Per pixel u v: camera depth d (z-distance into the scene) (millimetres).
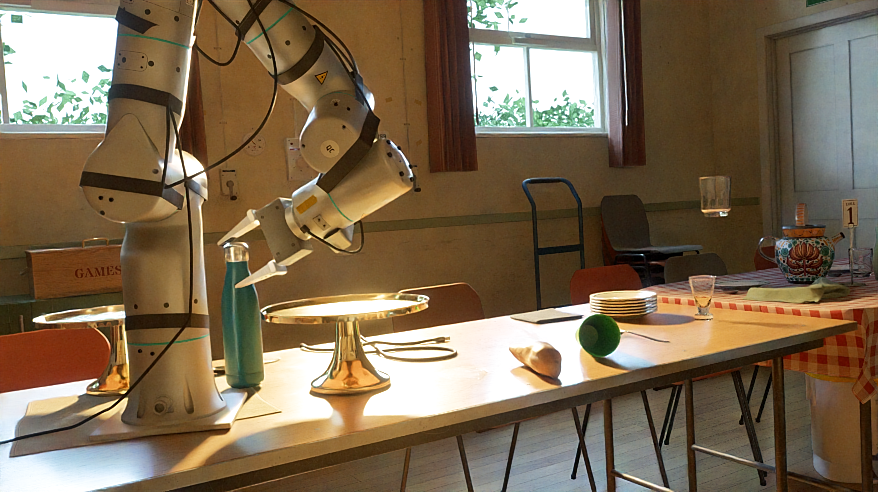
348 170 1243
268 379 1499
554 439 3375
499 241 4544
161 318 1169
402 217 4201
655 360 1462
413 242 4240
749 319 1862
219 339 3691
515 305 4614
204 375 1214
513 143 4585
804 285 2431
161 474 966
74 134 3305
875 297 2085
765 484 2700
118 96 1094
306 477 3075
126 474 974
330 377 1360
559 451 3209
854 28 4676
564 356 1551
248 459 1019
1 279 3212
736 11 5272
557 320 2008
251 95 3751
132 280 1172
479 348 1694
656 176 5219
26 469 1019
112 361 1462
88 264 3024
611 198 4839
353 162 1236
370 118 1299
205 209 3646
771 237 2525
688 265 3287
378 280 4131
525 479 2906
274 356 1746
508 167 4569
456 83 4195
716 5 5404
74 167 3348
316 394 1349
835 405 2680
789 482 2721
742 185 5343
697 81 5415
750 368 4498
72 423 1241
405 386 1370
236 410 1226
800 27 4880
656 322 1900
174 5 1101
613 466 2246
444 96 4199
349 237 1328
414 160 4234
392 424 1132
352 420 1165
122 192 1092
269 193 3807
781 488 1762
